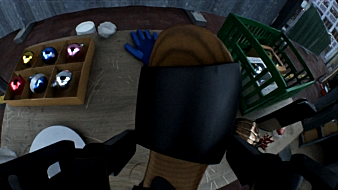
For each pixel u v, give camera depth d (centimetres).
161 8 222.6
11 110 22.6
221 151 7.2
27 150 19.9
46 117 25.3
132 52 37.7
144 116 8.4
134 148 9.8
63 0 28.8
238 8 45.3
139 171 24.5
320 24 197.8
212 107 7.1
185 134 6.9
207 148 6.7
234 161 7.1
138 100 9.7
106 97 31.2
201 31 8.2
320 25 204.4
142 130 8.1
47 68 28.3
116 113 29.7
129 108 30.9
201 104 7.1
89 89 31.3
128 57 38.5
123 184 22.6
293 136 35.2
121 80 34.2
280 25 47.4
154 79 8.5
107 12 191.8
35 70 27.3
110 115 29.2
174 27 8.8
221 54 8.3
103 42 40.1
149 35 42.6
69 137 23.3
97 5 36.0
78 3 31.8
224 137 7.3
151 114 8.0
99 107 29.6
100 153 5.3
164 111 7.6
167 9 224.1
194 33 8.4
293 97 178.6
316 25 210.6
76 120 26.9
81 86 28.0
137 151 26.5
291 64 40.7
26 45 132.6
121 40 41.7
